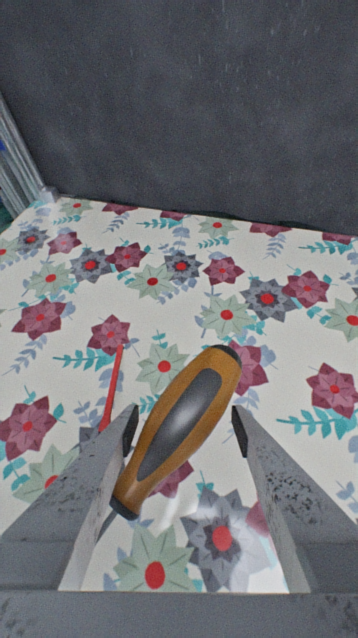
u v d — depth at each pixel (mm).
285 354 400
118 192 620
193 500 309
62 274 518
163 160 524
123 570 280
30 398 387
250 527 293
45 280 512
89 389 389
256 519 296
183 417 127
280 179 496
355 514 293
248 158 480
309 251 512
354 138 416
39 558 63
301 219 553
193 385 133
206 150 497
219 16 358
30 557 63
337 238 526
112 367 406
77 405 377
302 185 501
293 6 328
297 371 385
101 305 471
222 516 299
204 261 514
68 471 96
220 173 525
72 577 65
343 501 300
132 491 121
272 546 283
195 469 326
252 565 276
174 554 284
